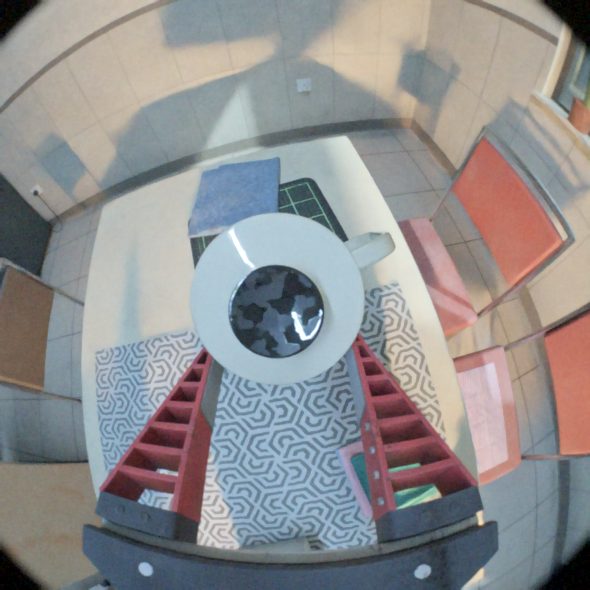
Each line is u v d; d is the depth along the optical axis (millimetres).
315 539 315
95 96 1036
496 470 518
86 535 54
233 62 1160
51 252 1668
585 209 588
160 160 1663
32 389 533
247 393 426
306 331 125
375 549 67
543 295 967
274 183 577
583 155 498
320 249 135
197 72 1160
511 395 600
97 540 53
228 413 415
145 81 1097
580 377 360
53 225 1774
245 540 320
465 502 68
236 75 1246
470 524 65
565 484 640
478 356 665
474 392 626
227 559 66
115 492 82
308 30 1034
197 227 560
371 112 1641
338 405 406
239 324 123
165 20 788
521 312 1139
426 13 868
